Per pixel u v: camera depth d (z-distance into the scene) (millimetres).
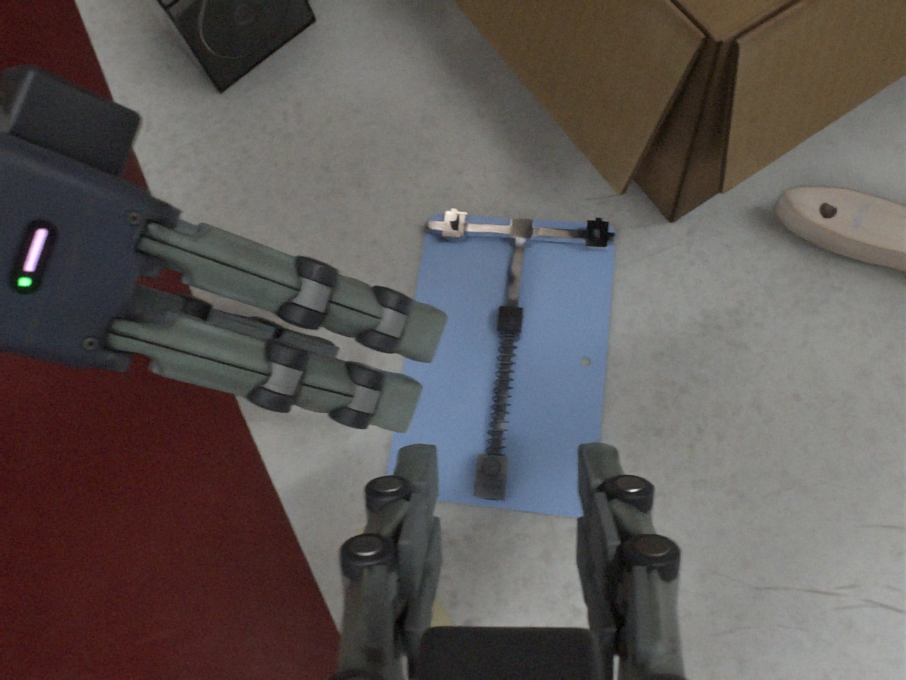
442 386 383
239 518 1298
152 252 210
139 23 495
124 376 1416
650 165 374
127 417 1388
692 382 368
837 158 395
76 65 1690
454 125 434
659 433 363
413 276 407
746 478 350
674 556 194
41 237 185
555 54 337
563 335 383
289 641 1221
